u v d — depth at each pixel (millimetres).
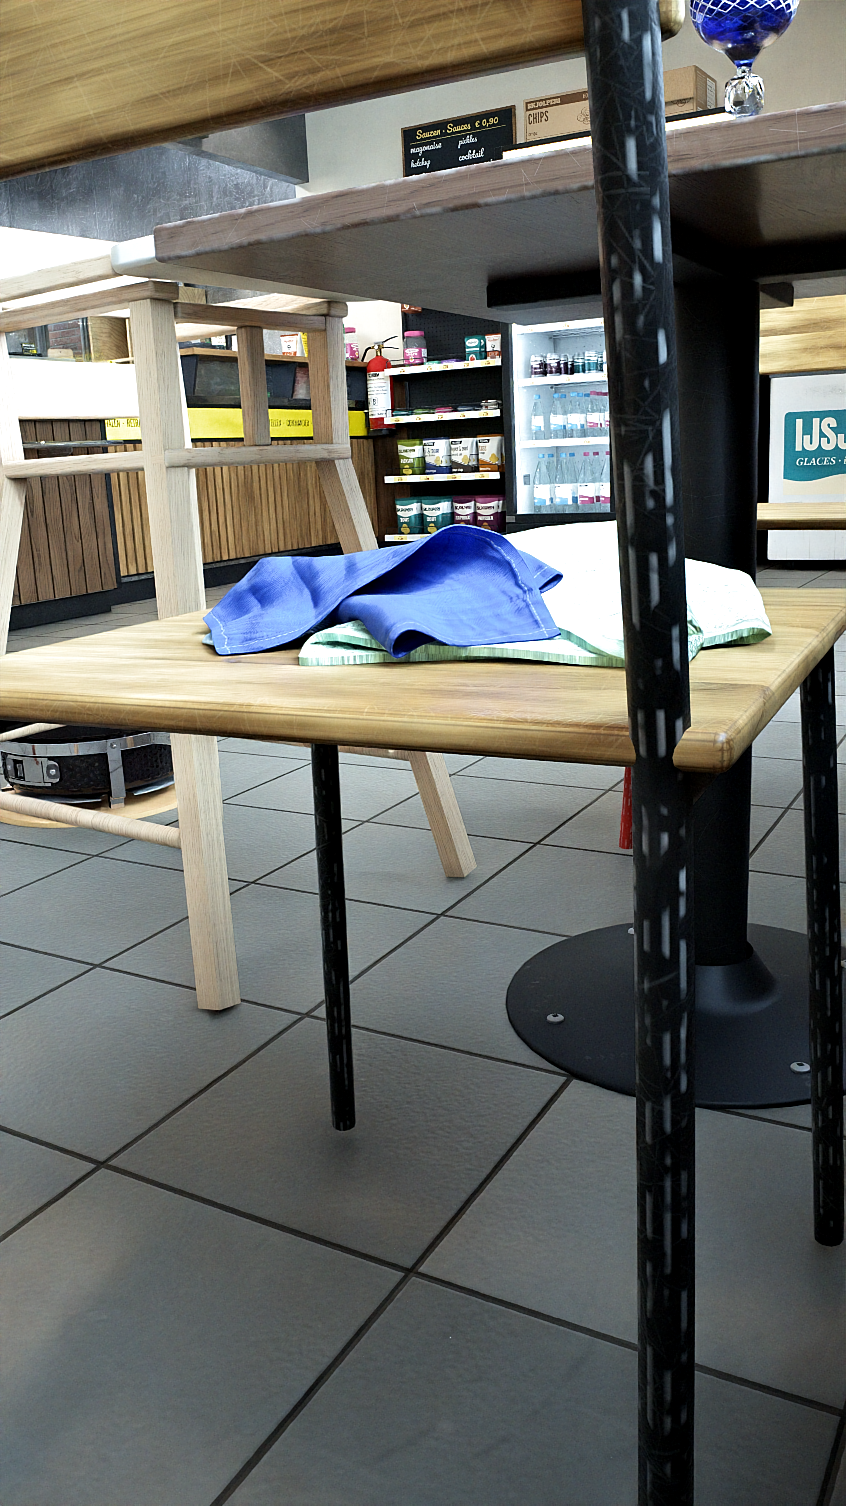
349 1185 921
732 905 1136
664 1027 385
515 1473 644
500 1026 1169
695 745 369
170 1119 1028
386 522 6922
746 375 1013
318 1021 1199
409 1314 775
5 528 1387
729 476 1030
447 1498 630
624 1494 626
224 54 350
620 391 330
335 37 333
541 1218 868
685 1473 405
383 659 520
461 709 417
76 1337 765
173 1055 1142
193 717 457
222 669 526
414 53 326
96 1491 643
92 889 1615
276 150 6339
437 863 1653
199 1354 746
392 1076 1084
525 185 739
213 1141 991
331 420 1412
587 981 1224
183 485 1225
